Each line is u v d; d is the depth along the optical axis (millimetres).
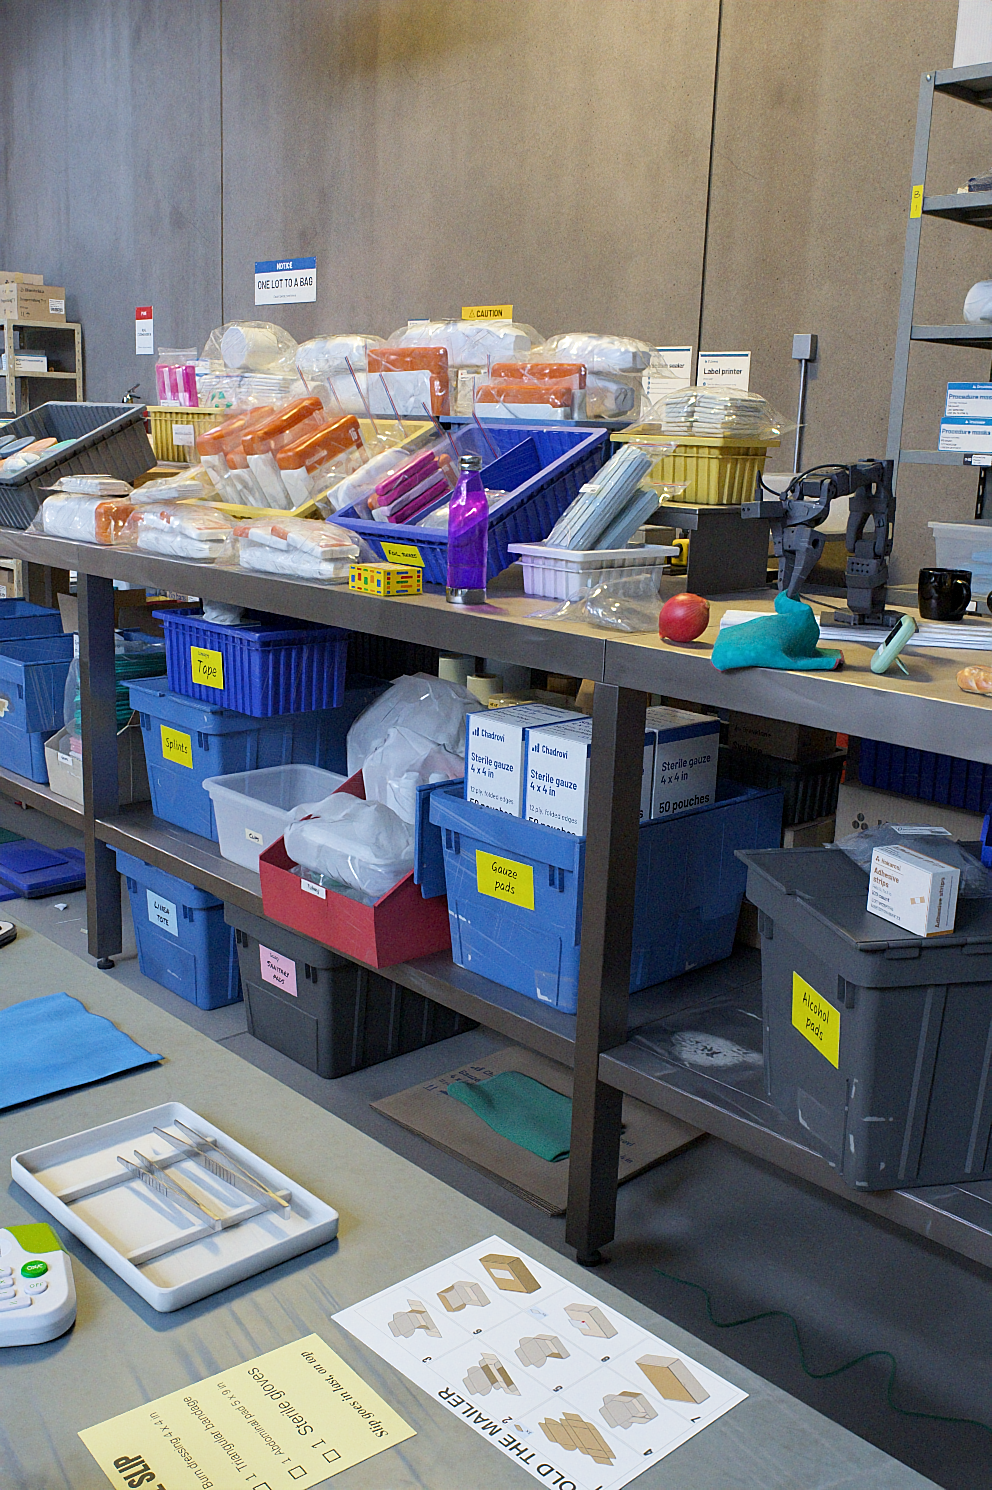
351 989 2935
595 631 2171
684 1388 762
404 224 6090
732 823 2498
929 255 4350
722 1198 2566
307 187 6546
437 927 2626
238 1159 969
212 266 7193
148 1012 1214
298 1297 830
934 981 1754
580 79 5273
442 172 5878
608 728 2128
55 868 4110
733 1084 2144
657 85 5019
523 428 2892
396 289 6182
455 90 5761
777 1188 2606
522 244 5597
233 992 3315
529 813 2392
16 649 3924
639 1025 2344
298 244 6650
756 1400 755
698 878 2459
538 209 5511
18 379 8926
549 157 5435
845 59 4471
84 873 4070
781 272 4745
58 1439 708
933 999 1771
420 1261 870
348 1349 785
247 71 6770
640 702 2145
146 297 7692
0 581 8561
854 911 1831
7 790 3748
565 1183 2555
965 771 2358
